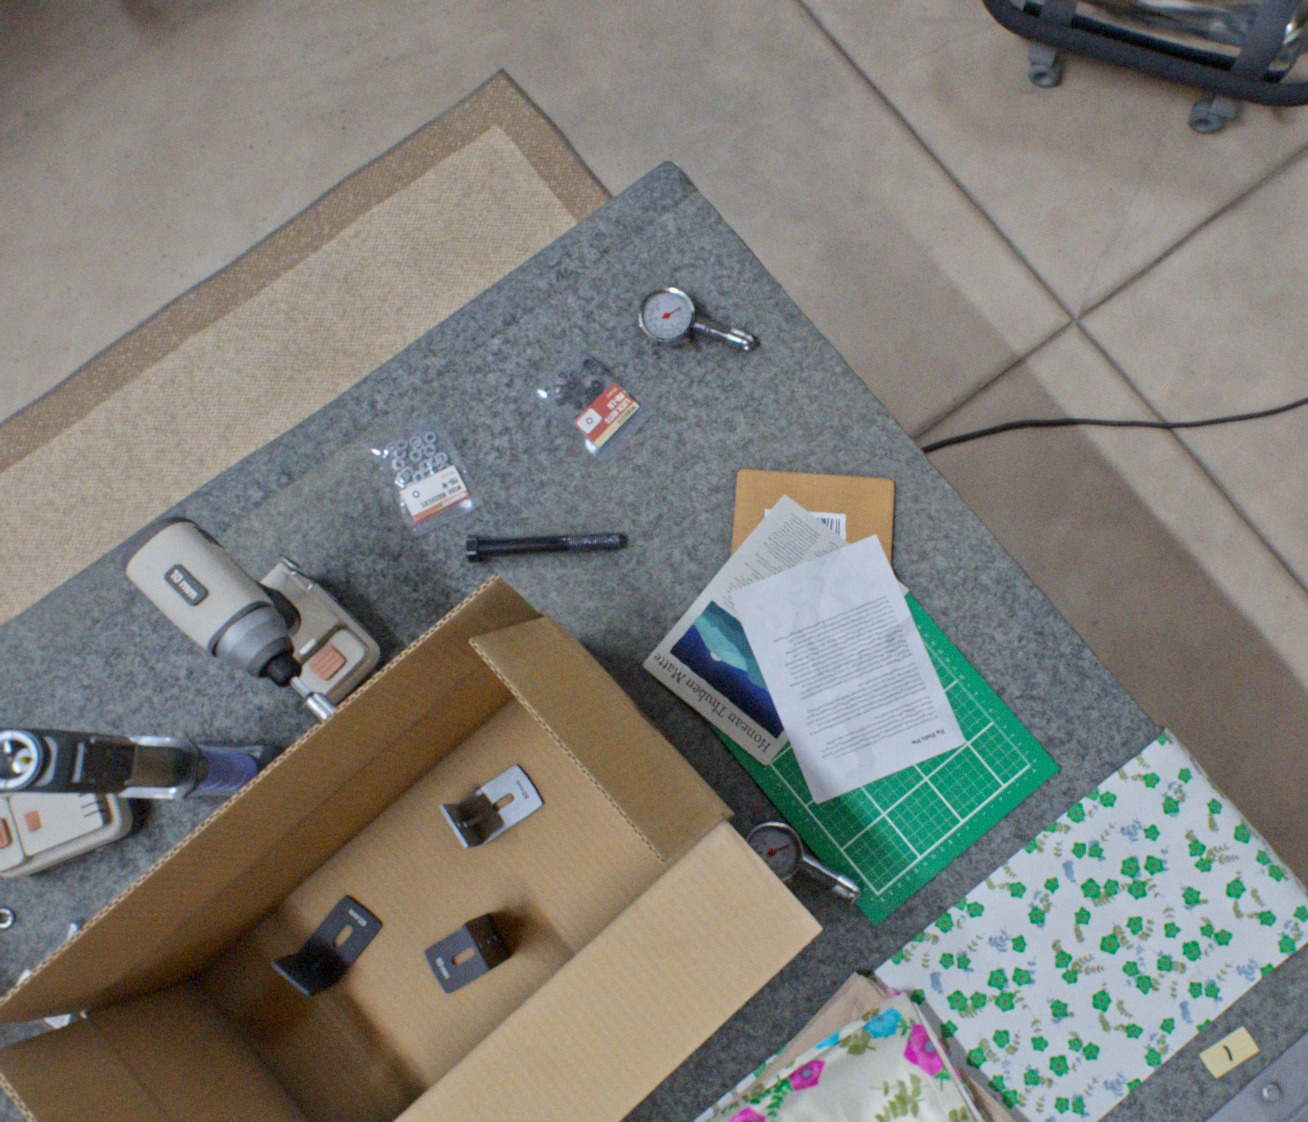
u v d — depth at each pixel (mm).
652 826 791
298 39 2051
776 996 1017
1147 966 1020
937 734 1051
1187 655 1871
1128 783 1043
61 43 2050
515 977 1015
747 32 2054
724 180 2007
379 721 834
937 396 1943
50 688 1061
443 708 907
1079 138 2021
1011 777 1046
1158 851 1036
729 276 1128
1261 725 1853
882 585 1070
